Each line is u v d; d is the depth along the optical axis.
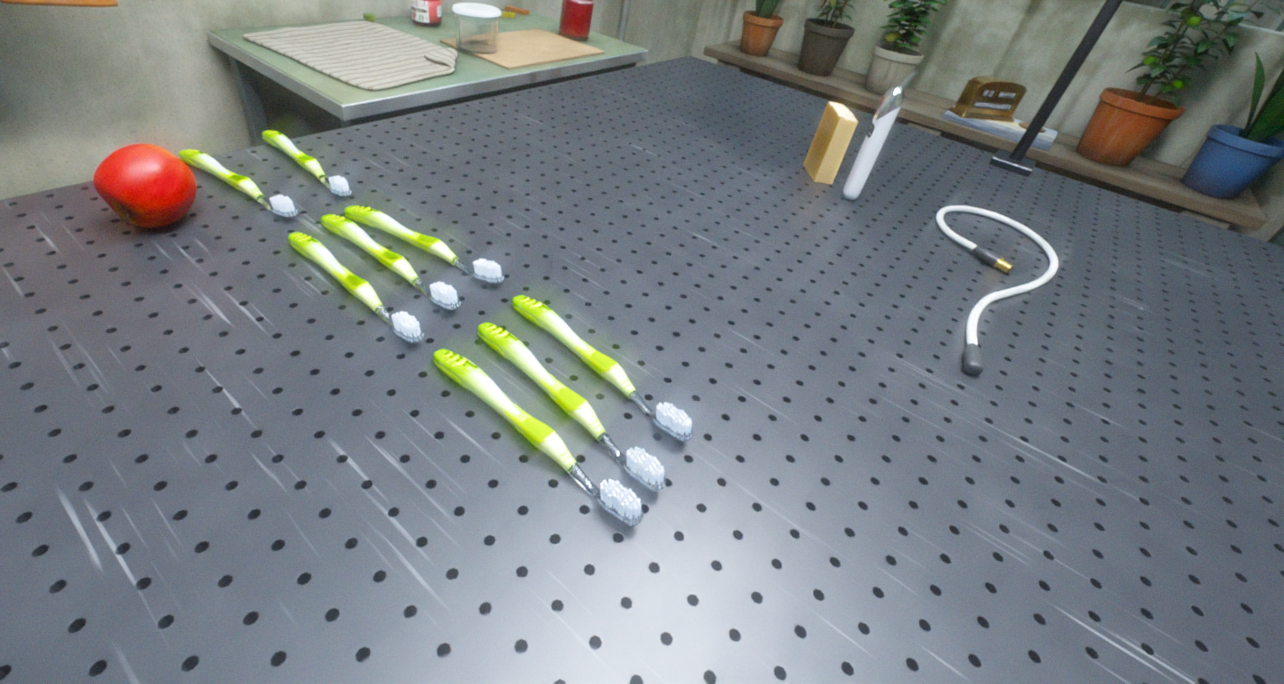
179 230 0.483
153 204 0.449
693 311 0.488
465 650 0.258
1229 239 0.790
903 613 0.299
